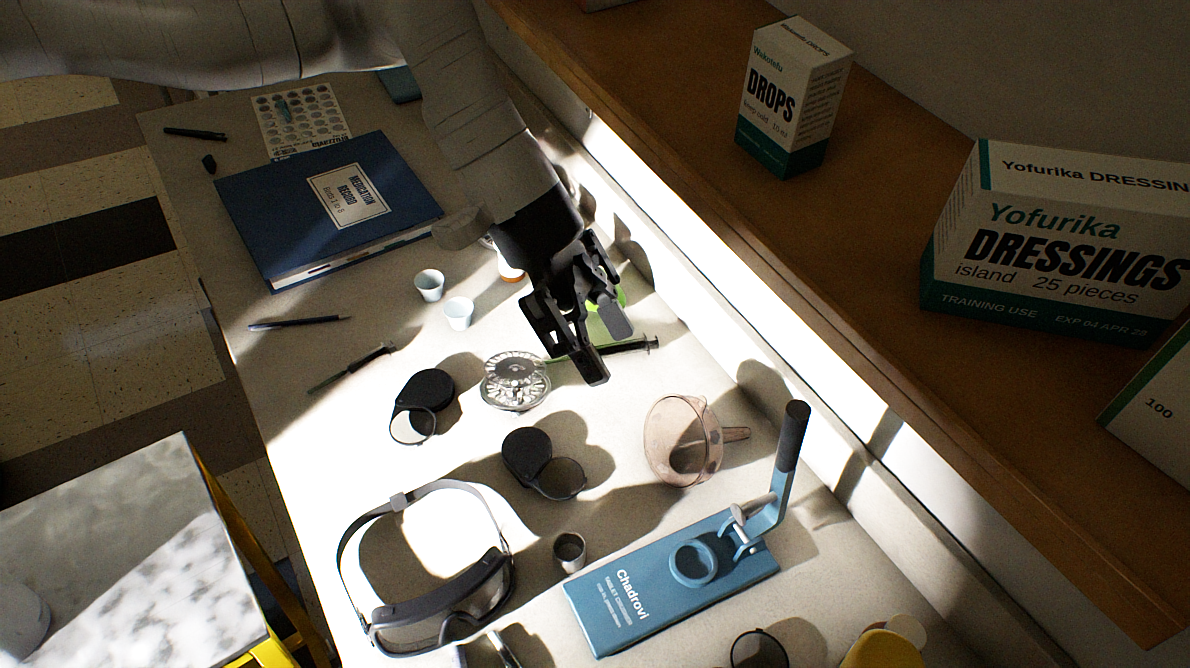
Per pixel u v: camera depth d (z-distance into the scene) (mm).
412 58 574
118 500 1009
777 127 590
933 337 509
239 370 1122
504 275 1227
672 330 1176
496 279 1242
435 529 965
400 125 1504
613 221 1267
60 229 2631
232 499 2000
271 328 1168
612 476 1014
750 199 597
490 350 1148
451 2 571
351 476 1012
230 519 1213
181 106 1529
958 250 482
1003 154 467
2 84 3141
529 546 951
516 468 1001
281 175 1344
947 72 647
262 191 1316
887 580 930
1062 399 478
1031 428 465
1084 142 574
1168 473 445
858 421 929
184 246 2589
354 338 1161
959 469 464
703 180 592
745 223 561
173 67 526
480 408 1081
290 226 1262
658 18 770
